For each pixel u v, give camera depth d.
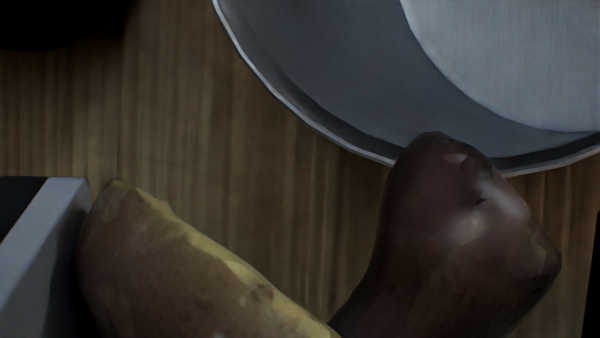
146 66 0.312
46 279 0.086
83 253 0.088
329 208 0.291
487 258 0.097
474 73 0.272
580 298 0.265
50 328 0.088
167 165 0.310
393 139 0.201
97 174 0.320
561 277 0.267
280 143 0.296
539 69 0.265
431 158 0.100
